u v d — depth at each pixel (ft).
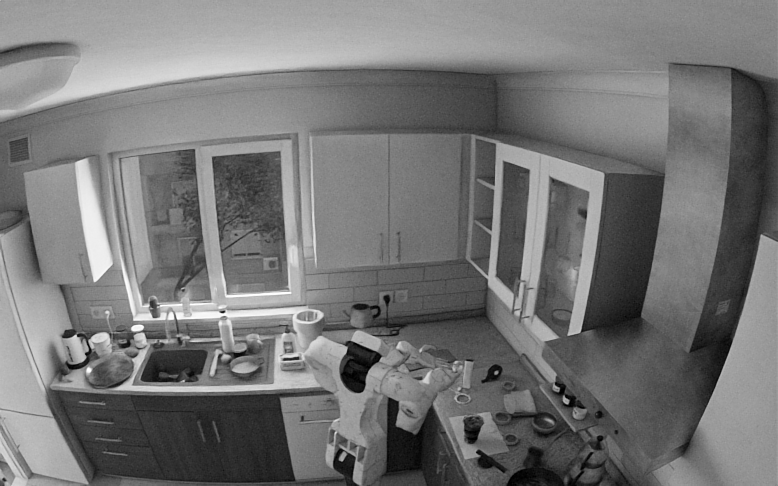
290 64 5.921
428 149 7.363
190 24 2.303
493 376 7.464
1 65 1.555
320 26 2.922
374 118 8.106
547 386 6.250
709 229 2.758
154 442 7.467
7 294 5.681
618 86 4.619
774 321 1.828
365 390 4.812
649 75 3.848
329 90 7.795
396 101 8.063
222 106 7.542
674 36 1.906
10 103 1.855
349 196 7.406
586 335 4.012
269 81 7.504
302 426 7.796
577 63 4.373
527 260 5.604
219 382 7.389
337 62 5.997
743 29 1.233
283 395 7.570
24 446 6.699
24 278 6.345
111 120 7.169
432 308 9.624
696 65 2.627
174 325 8.755
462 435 6.147
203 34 2.728
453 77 7.997
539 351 7.370
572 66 4.774
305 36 3.368
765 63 1.639
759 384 1.902
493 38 3.329
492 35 3.174
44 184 6.280
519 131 7.602
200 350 8.436
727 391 2.225
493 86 8.208
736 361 2.173
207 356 8.185
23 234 6.381
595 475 4.459
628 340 3.607
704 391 2.802
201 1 1.796
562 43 3.123
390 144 7.232
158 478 8.066
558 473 5.119
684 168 2.995
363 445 4.988
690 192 2.955
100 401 6.981
